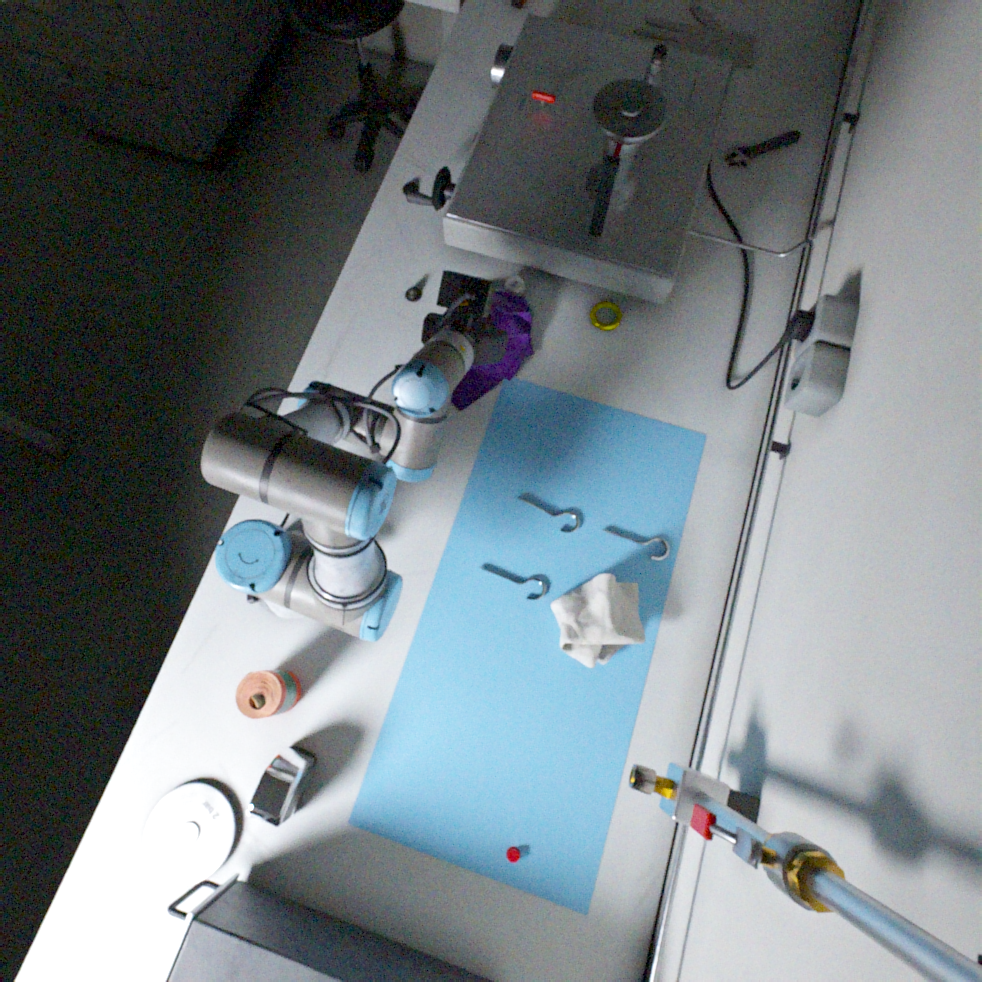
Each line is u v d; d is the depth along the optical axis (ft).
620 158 3.184
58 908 2.818
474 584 3.202
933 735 1.491
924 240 2.310
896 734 1.618
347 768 2.964
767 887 1.995
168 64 6.302
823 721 1.969
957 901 1.293
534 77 3.708
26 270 7.188
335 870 2.844
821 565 2.306
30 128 7.760
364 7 5.820
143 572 6.190
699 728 3.014
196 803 2.893
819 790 1.876
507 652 3.105
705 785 2.186
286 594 2.597
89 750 5.732
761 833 1.667
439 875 2.834
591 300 3.662
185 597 6.116
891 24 3.514
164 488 6.433
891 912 1.154
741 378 3.511
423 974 2.531
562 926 2.772
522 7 4.314
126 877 2.847
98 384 6.774
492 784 2.936
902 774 1.552
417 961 2.614
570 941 2.756
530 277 3.710
